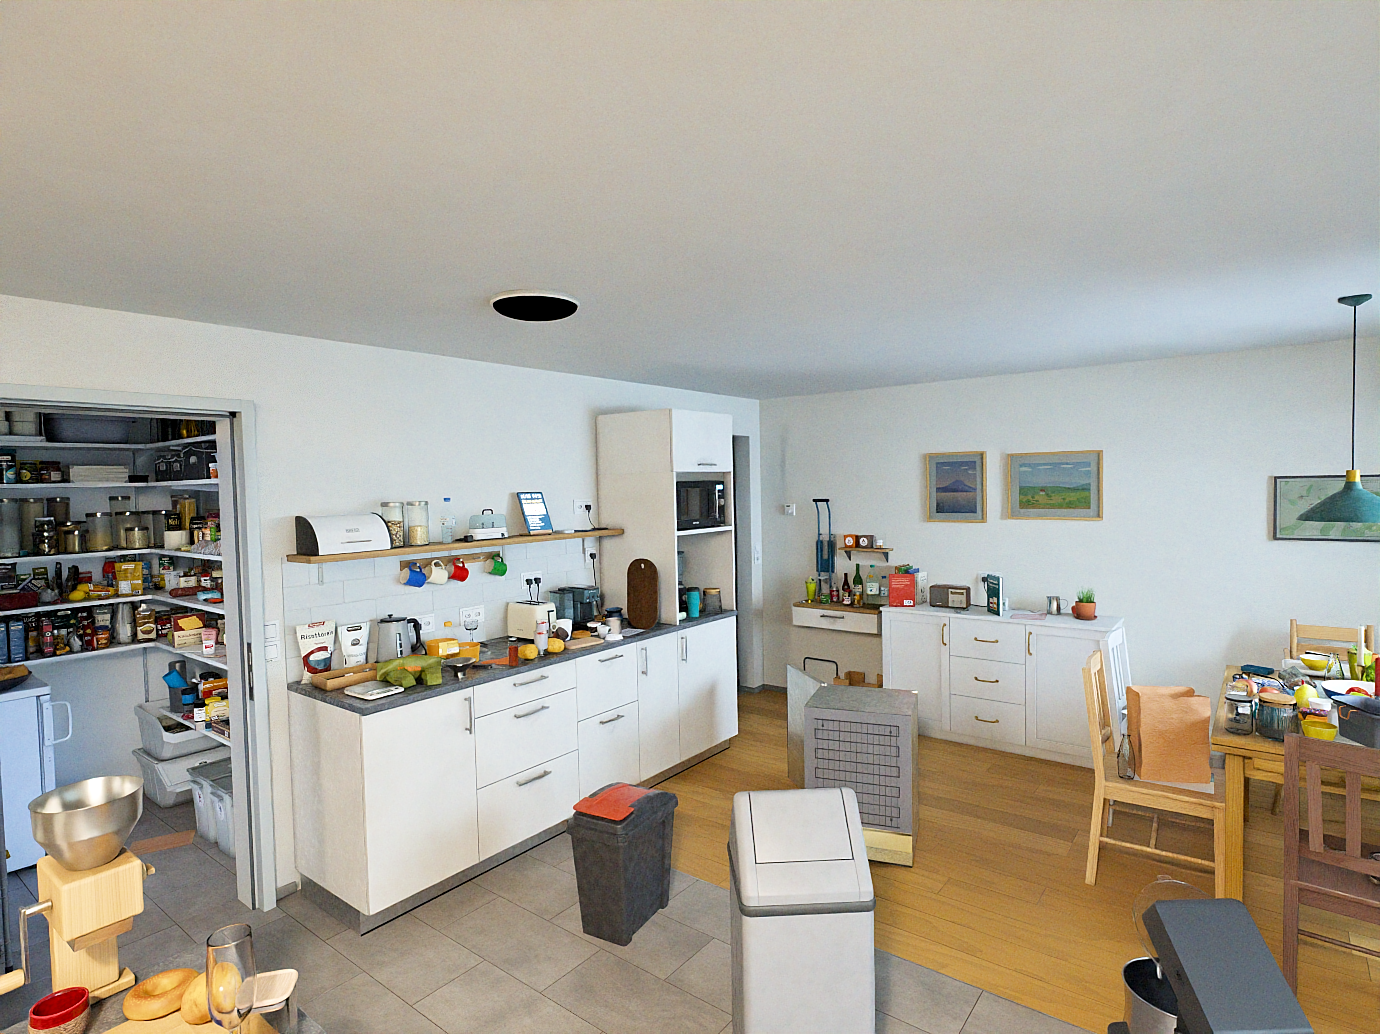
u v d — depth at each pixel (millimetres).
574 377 4486
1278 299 2937
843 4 1058
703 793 4136
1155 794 2972
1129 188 1762
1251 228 2072
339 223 1877
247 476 3000
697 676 4447
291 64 1176
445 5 1041
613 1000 2489
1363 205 1911
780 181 1676
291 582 3187
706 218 1899
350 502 3397
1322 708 2907
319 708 3005
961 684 4783
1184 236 2129
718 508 4655
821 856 1988
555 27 1096
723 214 1873
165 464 3861
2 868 2590
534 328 3166
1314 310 3154
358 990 2567
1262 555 4128
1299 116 1423
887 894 3088
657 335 3373
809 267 2354
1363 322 3435
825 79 1254
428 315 2887
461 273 2335
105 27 1073
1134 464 4487
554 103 1313
